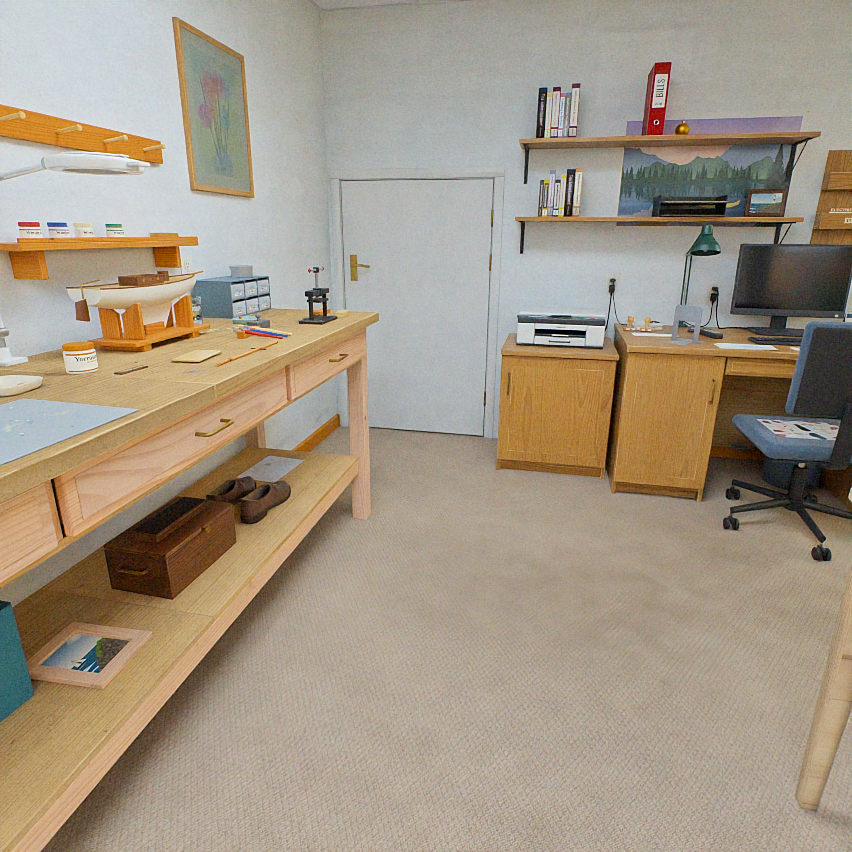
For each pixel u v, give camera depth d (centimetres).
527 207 310.2
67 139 153.4
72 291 140.7
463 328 337.9
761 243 291.7
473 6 287.2
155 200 191.0
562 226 309.3
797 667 168.3
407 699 155.6
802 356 207.6
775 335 279.8
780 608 194.8
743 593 202.8
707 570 216.5
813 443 225.6
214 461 236.9
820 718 120.4
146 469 106.2
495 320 330.9
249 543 174.9
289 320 208.4
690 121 282.2
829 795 129.9
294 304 299.1
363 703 154.1
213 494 195.0
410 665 167.8
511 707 153.2
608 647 175.7
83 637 133.4
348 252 338.8
